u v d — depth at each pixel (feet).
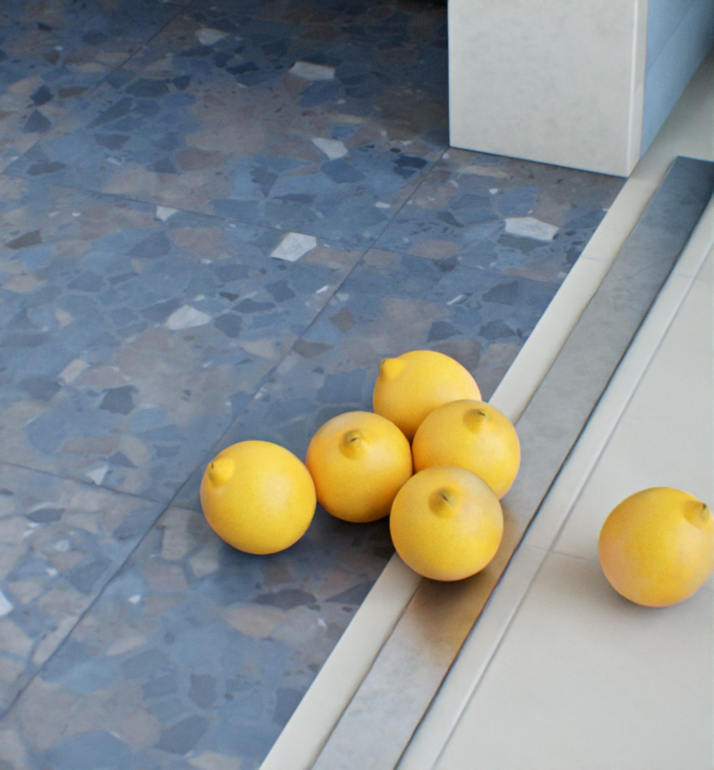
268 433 4.050
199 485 3.923
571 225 4.648
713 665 3.473
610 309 4.341
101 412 4.127
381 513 3.738
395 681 3.450
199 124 5.103
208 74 5.323
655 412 4.060
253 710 3.425
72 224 4.731
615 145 4.768
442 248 4.588
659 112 4.955
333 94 5.207
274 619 3.606
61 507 3.883
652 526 3.465
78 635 3.591
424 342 4.288
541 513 3.818
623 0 4.547
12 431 4.086
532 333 4.301
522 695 3.431
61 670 3.520
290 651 3.538
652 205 4.681
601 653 3.506
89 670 3.517
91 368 4.255
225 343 4.312
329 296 4.444
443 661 3.485
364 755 3.314
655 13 4.710
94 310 4.433
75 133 5.088
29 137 5.080
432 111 5.114
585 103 4.737
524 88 4.781
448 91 5.198
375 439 3.683
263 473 3.618
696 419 4.037
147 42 5.489
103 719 3.420
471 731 3.367
